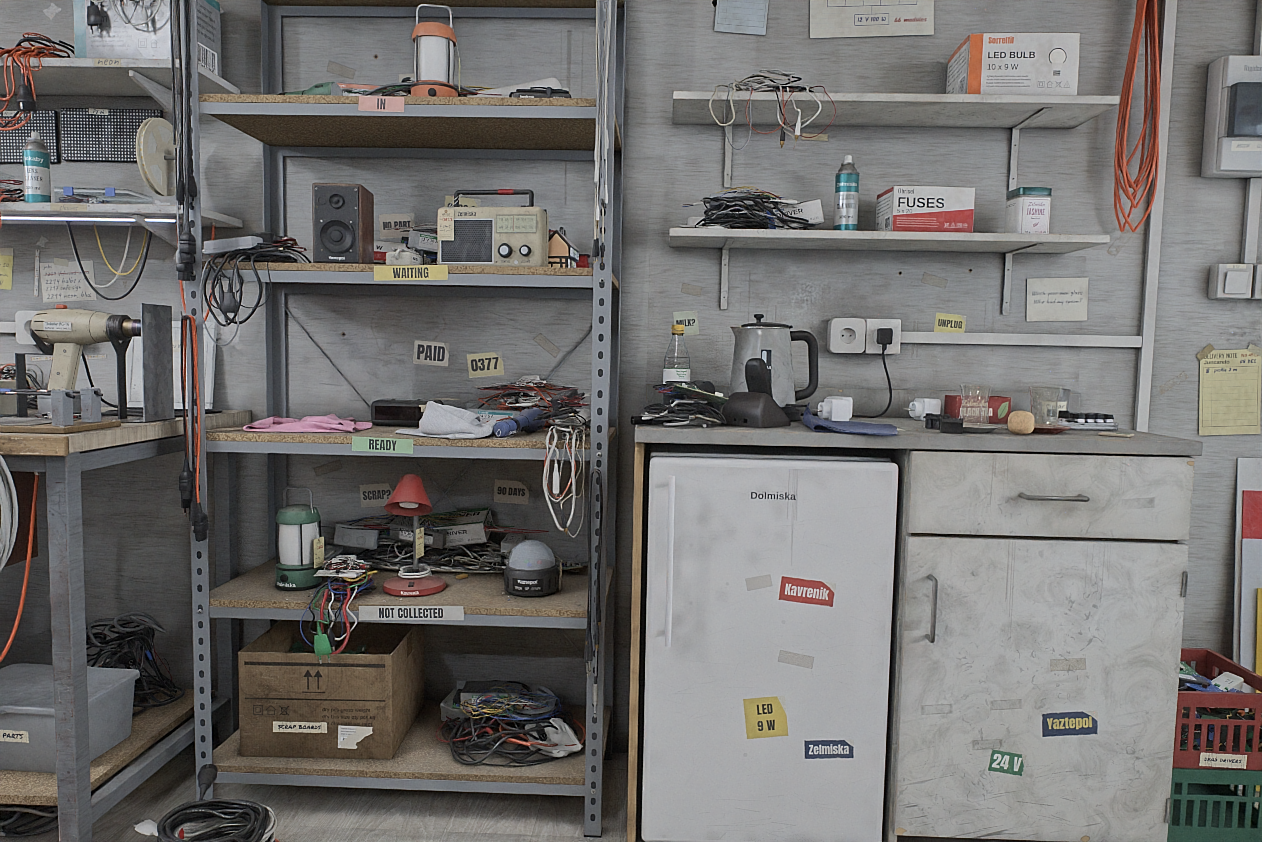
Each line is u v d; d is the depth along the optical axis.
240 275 1.782
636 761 1.774
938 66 2.103
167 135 2.053
